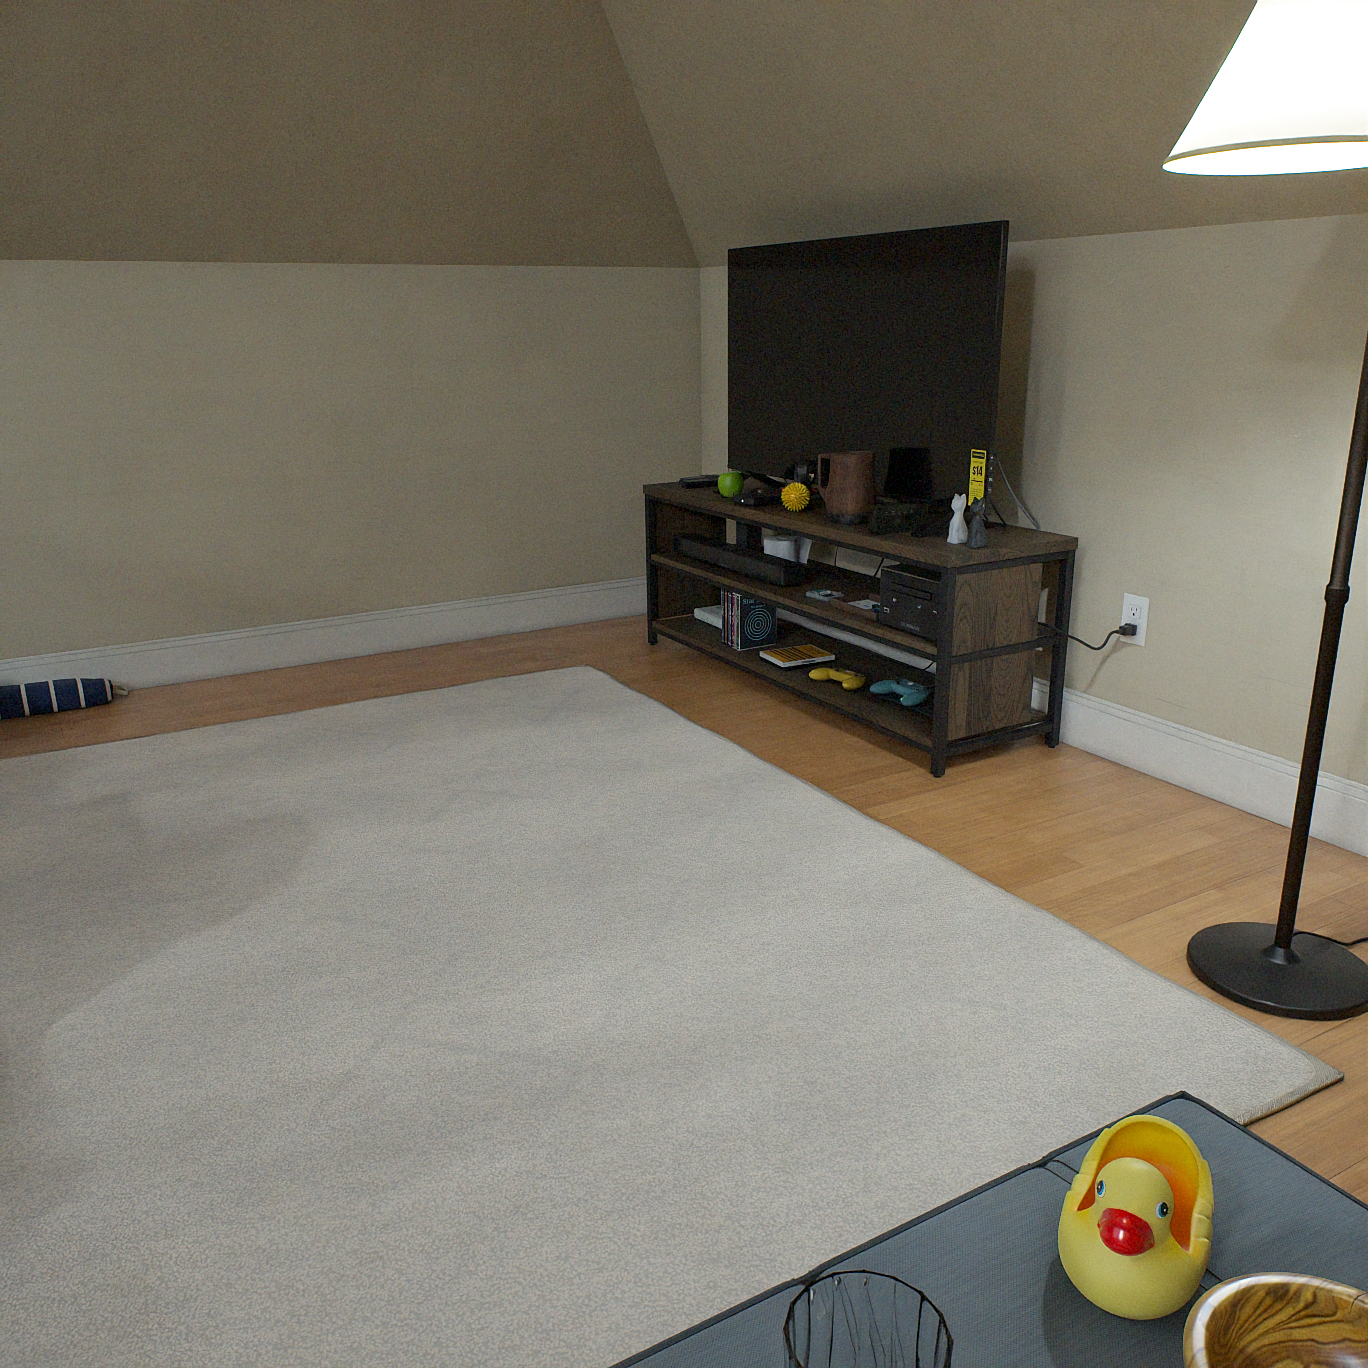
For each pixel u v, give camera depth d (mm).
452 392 3773
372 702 3323
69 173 2918
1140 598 2710
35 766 2878
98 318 3228
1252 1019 1800
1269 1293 682
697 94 3111
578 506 4097
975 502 2643
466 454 3848
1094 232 2659
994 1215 834
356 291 3549
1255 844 2391
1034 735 3027
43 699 3272
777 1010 1828
